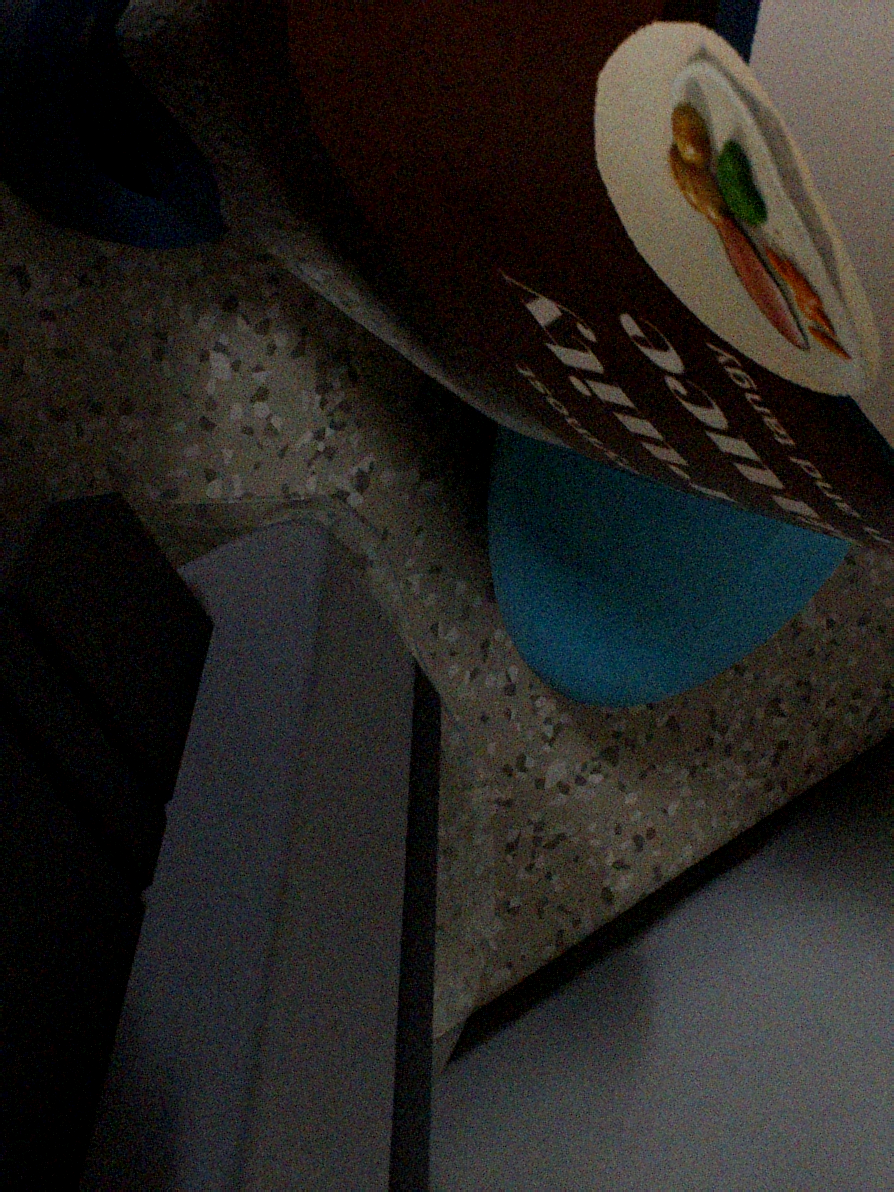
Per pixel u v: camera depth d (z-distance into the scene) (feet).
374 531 1.191
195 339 1.111
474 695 1.250
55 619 0.189
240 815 0.182
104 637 0.196
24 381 1.068
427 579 1.216
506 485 1.131
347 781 0.194
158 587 0.214
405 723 0.218
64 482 1.090
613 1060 1.323
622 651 1.116
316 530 0.230
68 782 0.177
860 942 1.353
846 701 1.404
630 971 1.393
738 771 1.369
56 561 0.195
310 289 1.138
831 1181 1.186
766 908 1.409
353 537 1.185
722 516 1.076
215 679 0.210
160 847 0.186
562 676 1.144
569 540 1.098
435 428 1.197
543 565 1.113
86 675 0.189
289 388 1.145
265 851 0.174
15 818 0.165
